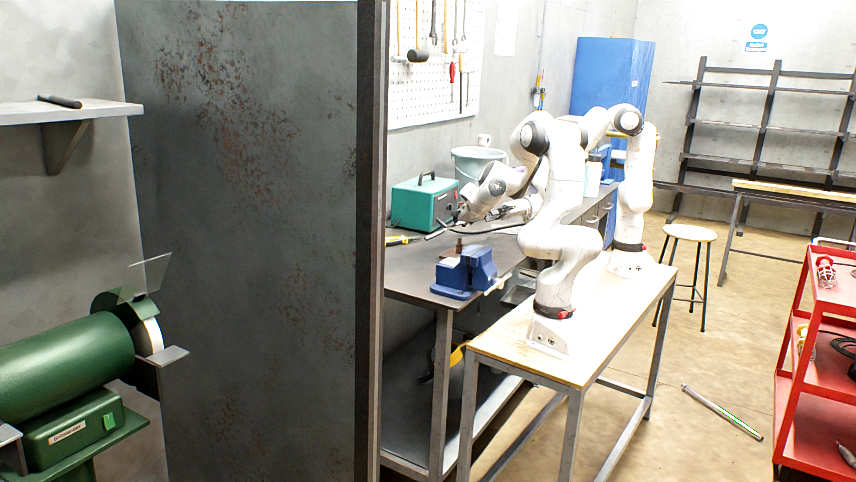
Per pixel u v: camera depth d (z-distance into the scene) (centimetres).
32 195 135.2
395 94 254.3
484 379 275.0
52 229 140.6
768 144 592.5
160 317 165.5
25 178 133.2
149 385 124.4
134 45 141.9
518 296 368.4
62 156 132.3
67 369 112.0
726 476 246.3
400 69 253.8
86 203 146.6
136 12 138.5
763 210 609.5
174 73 137.1
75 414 115.6
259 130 127.8
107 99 146.1
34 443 108.5
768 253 534.8
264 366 147.3
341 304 128.3
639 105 510.0
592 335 193.5
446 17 268.0
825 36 547.5
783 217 601.9
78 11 136.1
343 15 109.4
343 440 139.1
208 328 155.3
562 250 174.3
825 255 256.7
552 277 178.5
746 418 286.8
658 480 242.1
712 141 617.7
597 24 507.5
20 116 111.8
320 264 128.5
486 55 328.7
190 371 164.6
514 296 368.1
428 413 247.6
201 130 137.3
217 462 169.2
